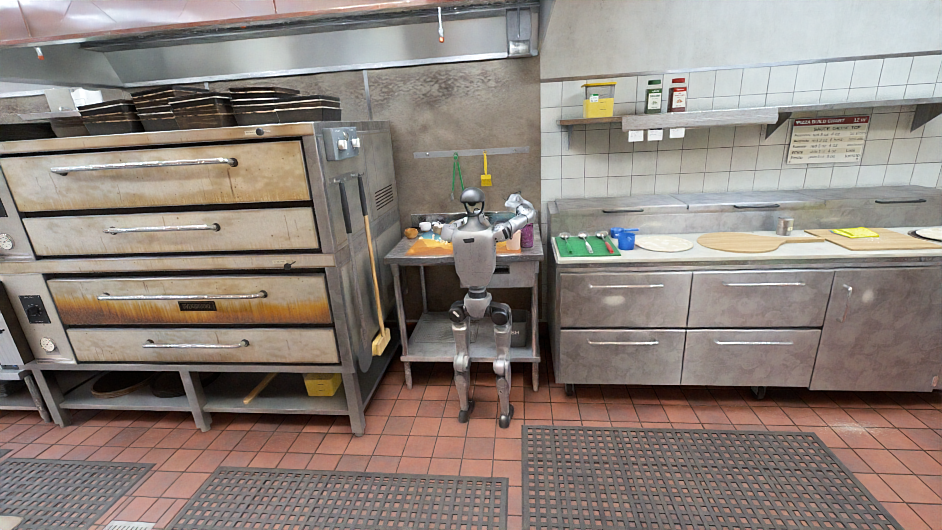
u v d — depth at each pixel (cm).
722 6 252.8
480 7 243.0
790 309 217.2
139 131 206.9
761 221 250.9
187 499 205.0
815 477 195.0
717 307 221.0
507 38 249.6
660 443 220.3
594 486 197.4
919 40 247.7
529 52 242.8
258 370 227.6
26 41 160.9
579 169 291.3
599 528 177.2
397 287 255.7
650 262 220.4
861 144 266.7
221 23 151.3
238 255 206.6
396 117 293.1
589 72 271.7
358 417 234.1
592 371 240.8
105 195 202.8
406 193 309.3
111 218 206.4
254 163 189.8
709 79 265.7
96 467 228.5
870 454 206.2
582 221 262.4
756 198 257.5
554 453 218.0
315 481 209.8
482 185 301.5
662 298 222.7
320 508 194.6
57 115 205.9
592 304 228.0
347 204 203.4
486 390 273.1
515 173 296.4
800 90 262.2
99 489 213.0
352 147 212.2
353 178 223.2
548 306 306.2
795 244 225.0
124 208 207.7
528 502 191.2
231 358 225.2
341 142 195.0
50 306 227.8
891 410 234.2
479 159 296.0
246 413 265.1
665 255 220.4
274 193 193.2
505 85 279.1
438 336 292.7
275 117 198.1
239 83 297.3
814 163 274.3
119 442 246.4
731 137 274.7
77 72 272.5
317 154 185.8
